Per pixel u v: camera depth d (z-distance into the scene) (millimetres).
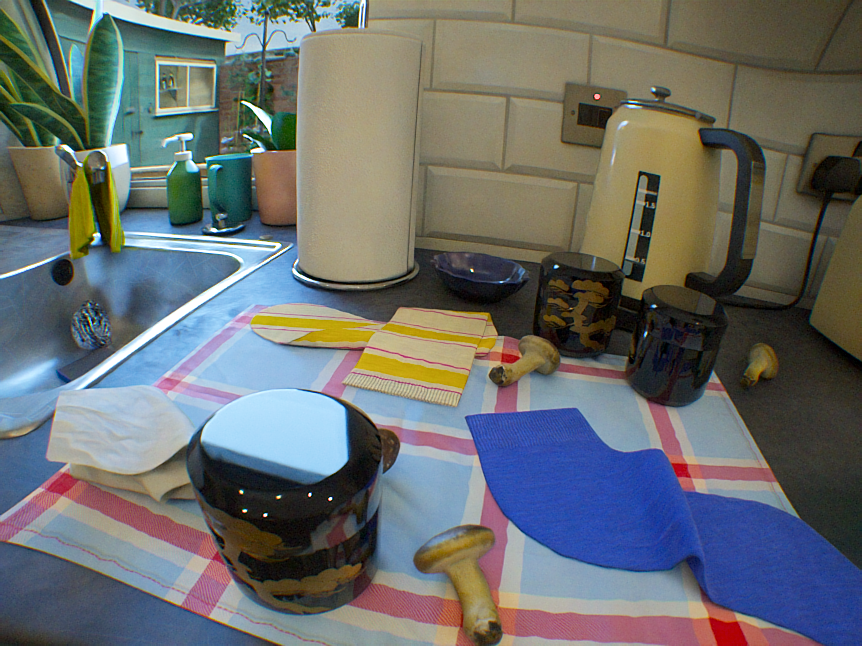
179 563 185
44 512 195
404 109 460
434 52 569
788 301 588
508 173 621
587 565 204
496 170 622
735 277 374
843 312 432
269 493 139
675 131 385
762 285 594
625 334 456
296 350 388
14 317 550
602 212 464
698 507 232
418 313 451
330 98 435
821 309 472
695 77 501
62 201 868
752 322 512
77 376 552
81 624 150
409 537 219
